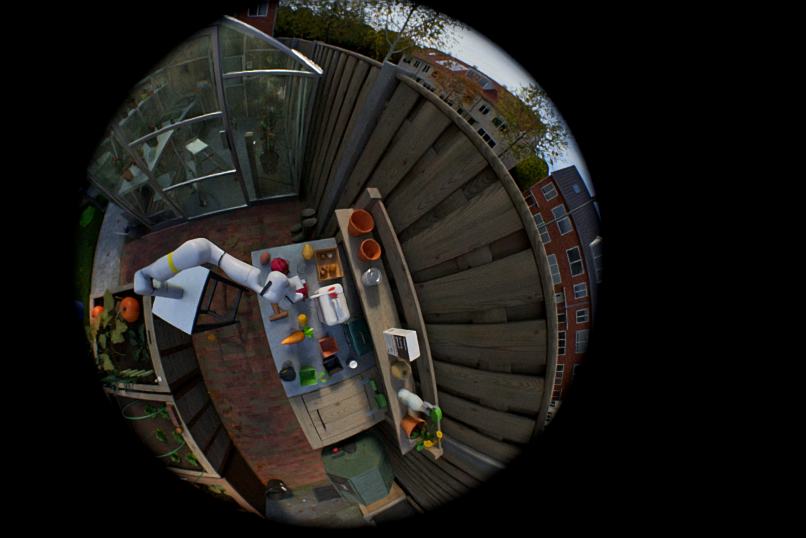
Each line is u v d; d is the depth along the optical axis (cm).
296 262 94.5
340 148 93.6
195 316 64.7
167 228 141.6
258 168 209.6
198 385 98.8
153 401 49.2
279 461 94.7
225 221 172.5
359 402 77.5
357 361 86.2
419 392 60.2
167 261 35.6
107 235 91.1
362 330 79.3
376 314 62.1
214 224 166.8
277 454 99.3
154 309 54.4
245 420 108.4
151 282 40.6
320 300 72.1
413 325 53.8
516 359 20.8
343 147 89.6
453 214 38.5
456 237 39.2
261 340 147.7
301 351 79.7
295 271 92.7
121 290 63.2
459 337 40.8
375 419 75.1
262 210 191.7
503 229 25.2
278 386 135.8
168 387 59.6
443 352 47.4
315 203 177.3
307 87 125.6
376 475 48.2
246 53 104.2
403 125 45.5
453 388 40.9
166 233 140.3
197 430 59.5
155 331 71.9
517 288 23.0
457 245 39.4
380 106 49.8
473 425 29.2
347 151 81.8
